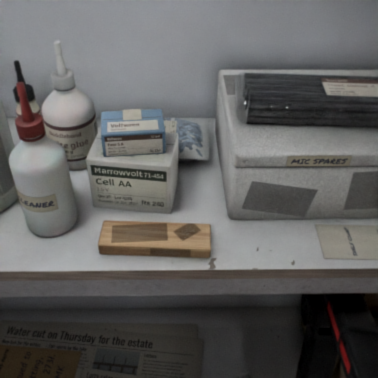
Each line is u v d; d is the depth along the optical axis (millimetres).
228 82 694
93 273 571
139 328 1155
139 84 783
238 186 595
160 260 581
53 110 647
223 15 711
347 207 629
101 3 693
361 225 636
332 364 821
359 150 574
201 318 1185
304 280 603
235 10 706
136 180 608
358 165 583
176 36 730
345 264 585
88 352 1102
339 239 615
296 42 743
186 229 595
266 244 606
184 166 724
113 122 596
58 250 589
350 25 727
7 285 590
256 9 706
